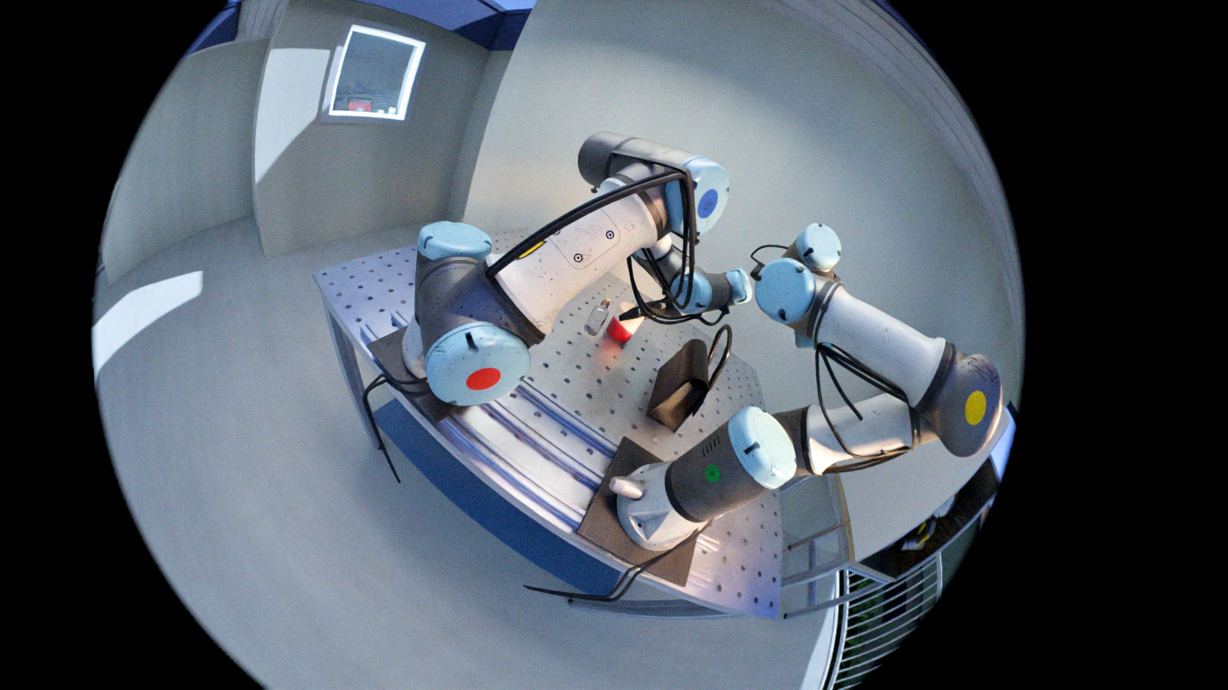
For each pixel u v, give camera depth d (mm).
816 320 166
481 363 191
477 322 187
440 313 197
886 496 352
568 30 719
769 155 652
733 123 664
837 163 508
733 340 1009
